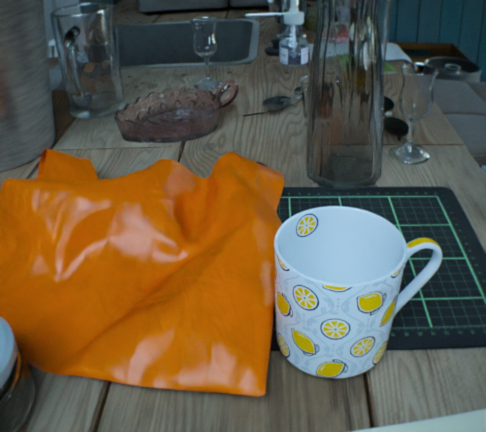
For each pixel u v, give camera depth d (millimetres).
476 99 1326
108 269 424
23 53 560
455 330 357
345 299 287
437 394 317
